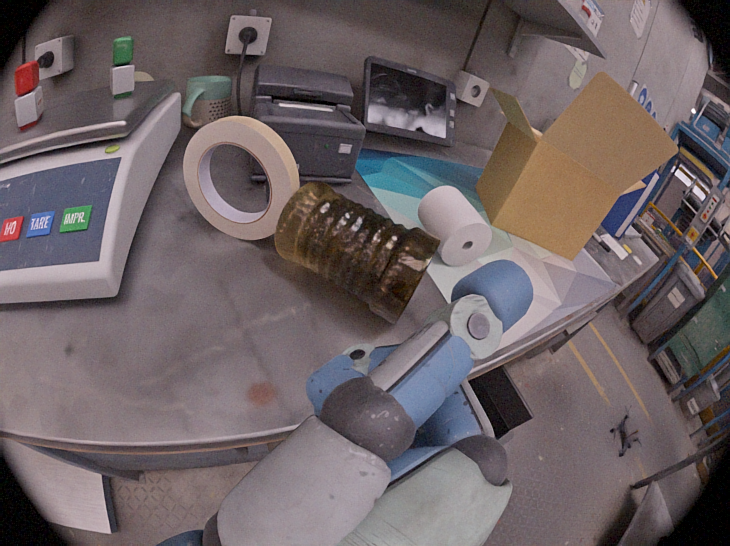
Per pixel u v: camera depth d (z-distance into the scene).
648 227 1.902
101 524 0.320
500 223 0.427
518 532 0.688
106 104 0.195
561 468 0.933
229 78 0.432
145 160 0.220
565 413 1.190
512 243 0.413
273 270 0.246
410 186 0.450
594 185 0.347
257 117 0.278
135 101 0.210
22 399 0.078
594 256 0.521
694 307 1.450
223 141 0.198
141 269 0.200
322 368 0.081
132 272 0.194
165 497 0.551
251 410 0.155
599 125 0.260
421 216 0.337
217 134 0.195
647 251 0.902
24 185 0.119
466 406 0.053
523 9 0.469
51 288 0.124
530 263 0.385
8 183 0.108
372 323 0.233
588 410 1.226
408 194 0.425
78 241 0.138
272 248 0.265
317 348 0.203
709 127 0.993
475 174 0.616
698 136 1.099
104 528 0.316
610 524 0.640
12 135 0.113
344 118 0.338
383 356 0.080
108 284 0.150
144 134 0.210
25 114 0.117
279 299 0.225
